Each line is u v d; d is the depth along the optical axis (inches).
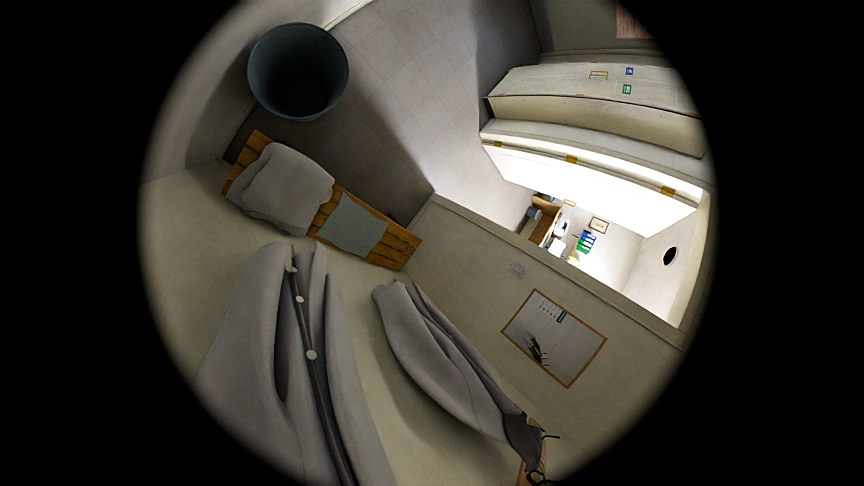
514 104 54.32
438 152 61.95
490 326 36.15
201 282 8.46
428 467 7.27
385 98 42.30
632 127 27.94
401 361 17.03
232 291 10.76
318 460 3.05
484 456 9.63
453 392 15.20
